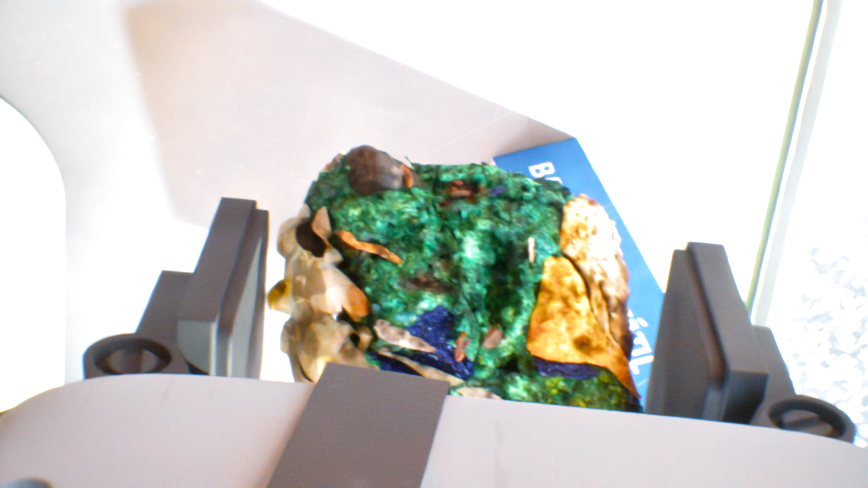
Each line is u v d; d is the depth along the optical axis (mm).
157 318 195
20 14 368
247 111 409
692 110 459
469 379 201
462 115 433
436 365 205
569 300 204
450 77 422
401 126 429
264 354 480
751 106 465
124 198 418
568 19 419
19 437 136
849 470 142
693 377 193
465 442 139
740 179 487
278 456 135
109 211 420
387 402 142
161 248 435
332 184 212
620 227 422
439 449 138
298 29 395
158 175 416
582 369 205
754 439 145
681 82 449
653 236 494
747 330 190
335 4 393
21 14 368
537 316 206
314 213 214
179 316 180
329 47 402
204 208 429
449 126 434
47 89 386
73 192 411
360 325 209
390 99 421
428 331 203
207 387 144
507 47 420
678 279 210
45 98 387
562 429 143
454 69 420
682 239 500
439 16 406
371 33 403
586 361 204
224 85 401
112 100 394
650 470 138
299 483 127
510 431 142
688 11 430
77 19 374
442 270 206
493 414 144
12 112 382
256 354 216
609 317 209
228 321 183
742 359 183
